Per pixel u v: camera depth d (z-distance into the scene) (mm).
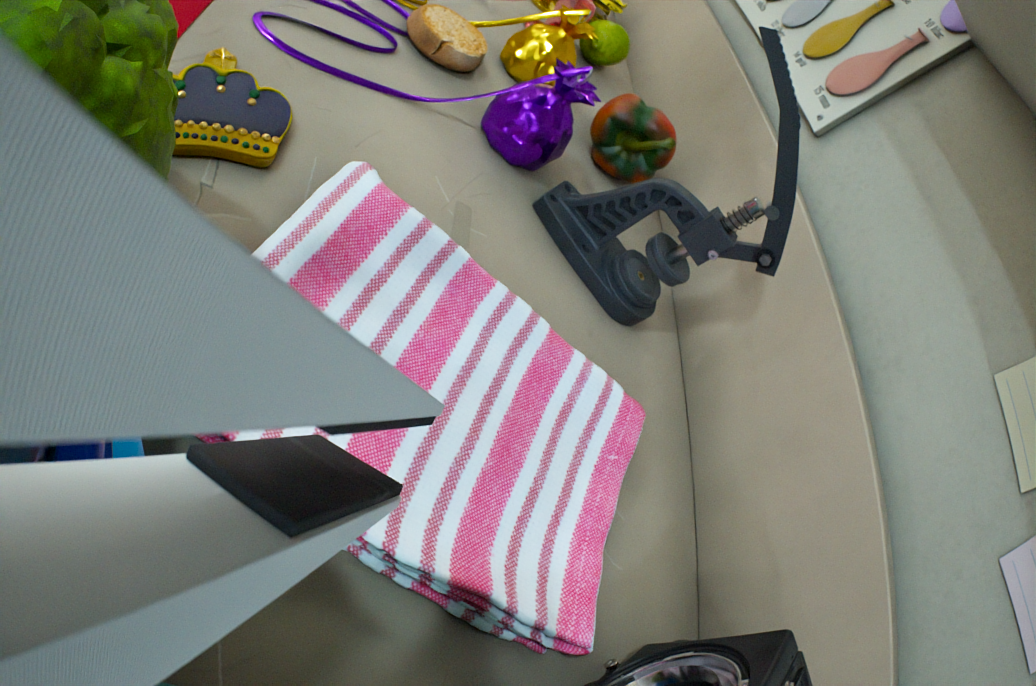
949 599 228
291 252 234
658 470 375
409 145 336
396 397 64
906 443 288
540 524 277
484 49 399
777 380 364
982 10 214
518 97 365
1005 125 257
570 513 289
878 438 306
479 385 287
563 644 244
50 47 79
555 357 320
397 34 374
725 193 459
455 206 341
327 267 248
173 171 226
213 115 240
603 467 314
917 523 264
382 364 56
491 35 462
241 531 50
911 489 275
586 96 360
